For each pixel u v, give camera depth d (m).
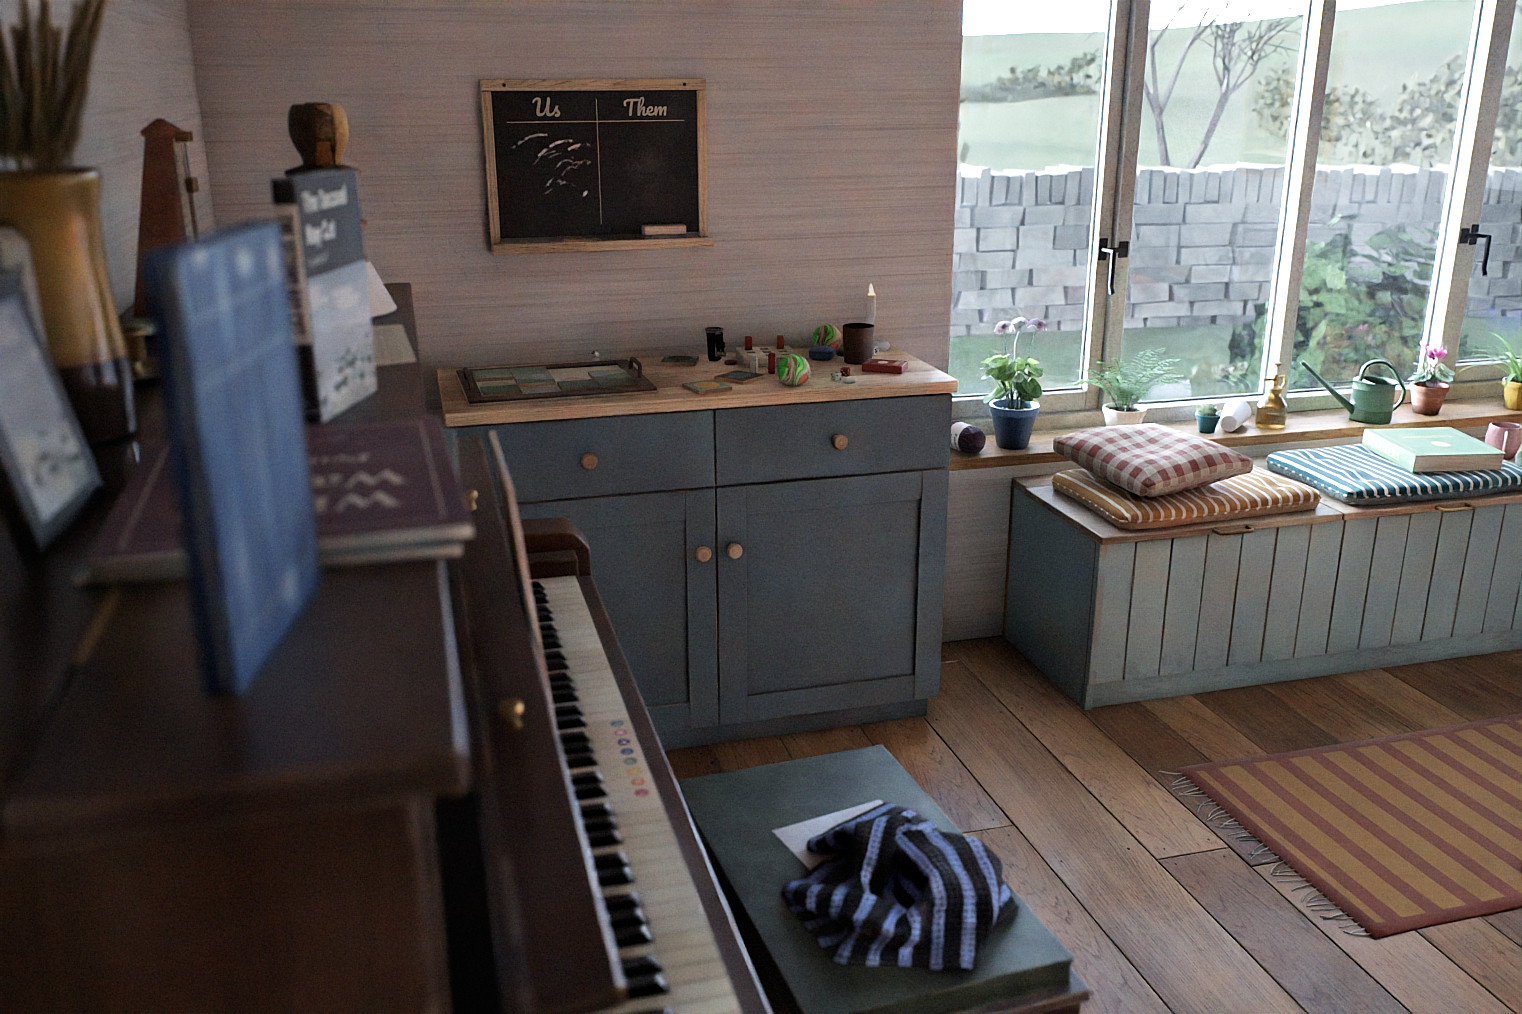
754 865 1.642
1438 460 3.308
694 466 2.748
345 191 1.188
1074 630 3.189
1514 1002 2.170
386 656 0.688
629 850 1.304
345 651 0.694
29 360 0.873
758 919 1.536
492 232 2.905
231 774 0.572
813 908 1.525
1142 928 2.362
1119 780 2.859
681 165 2.973
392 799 0.590
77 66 1.014
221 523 0.619
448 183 2.866
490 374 2.847
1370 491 3.196
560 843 0.912
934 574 2.981
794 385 2.795
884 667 3.031
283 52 2.703
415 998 0.641
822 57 2.998
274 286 0.707
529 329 3.010
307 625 0.728
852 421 2.812
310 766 0.579
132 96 1.991
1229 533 3.051
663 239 2.956
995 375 3.404
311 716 0.624
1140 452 3.150
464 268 2.931
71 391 1.058
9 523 0.814
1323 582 3.241
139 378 1.312
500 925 0.838
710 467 2.758
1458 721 3.116
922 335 3.271
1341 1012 2.149
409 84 2.784
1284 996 2.187
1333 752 2.964
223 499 0.623
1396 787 2.817
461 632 1.281
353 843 0.608
